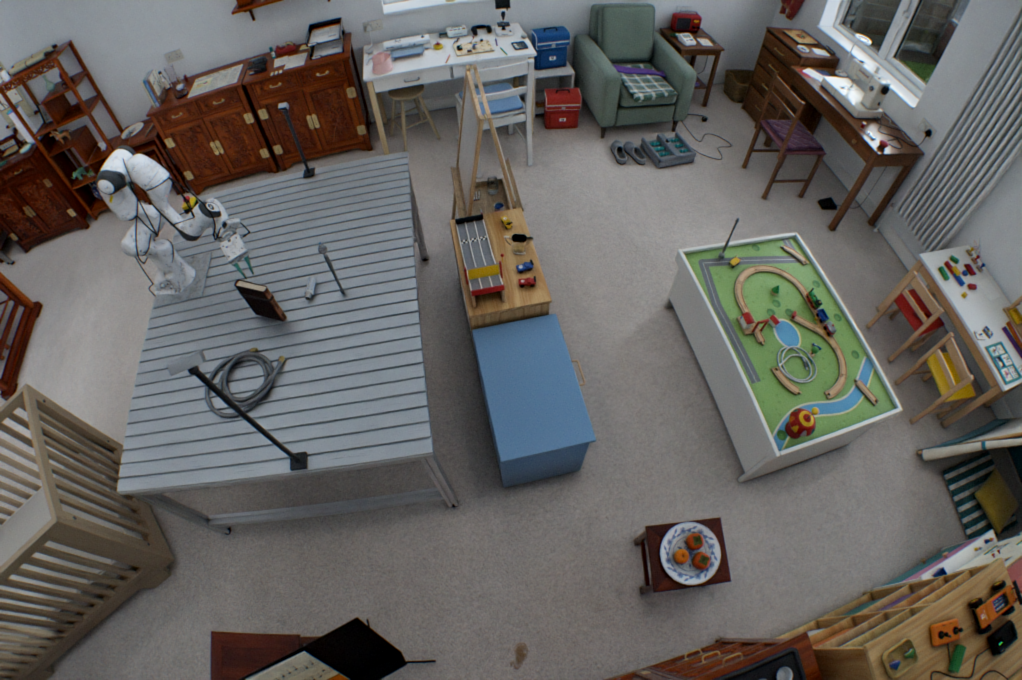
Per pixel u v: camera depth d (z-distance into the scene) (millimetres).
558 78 3936
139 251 1683
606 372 2662
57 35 2366
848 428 1945
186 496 2297
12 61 2333
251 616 2000
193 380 1742
